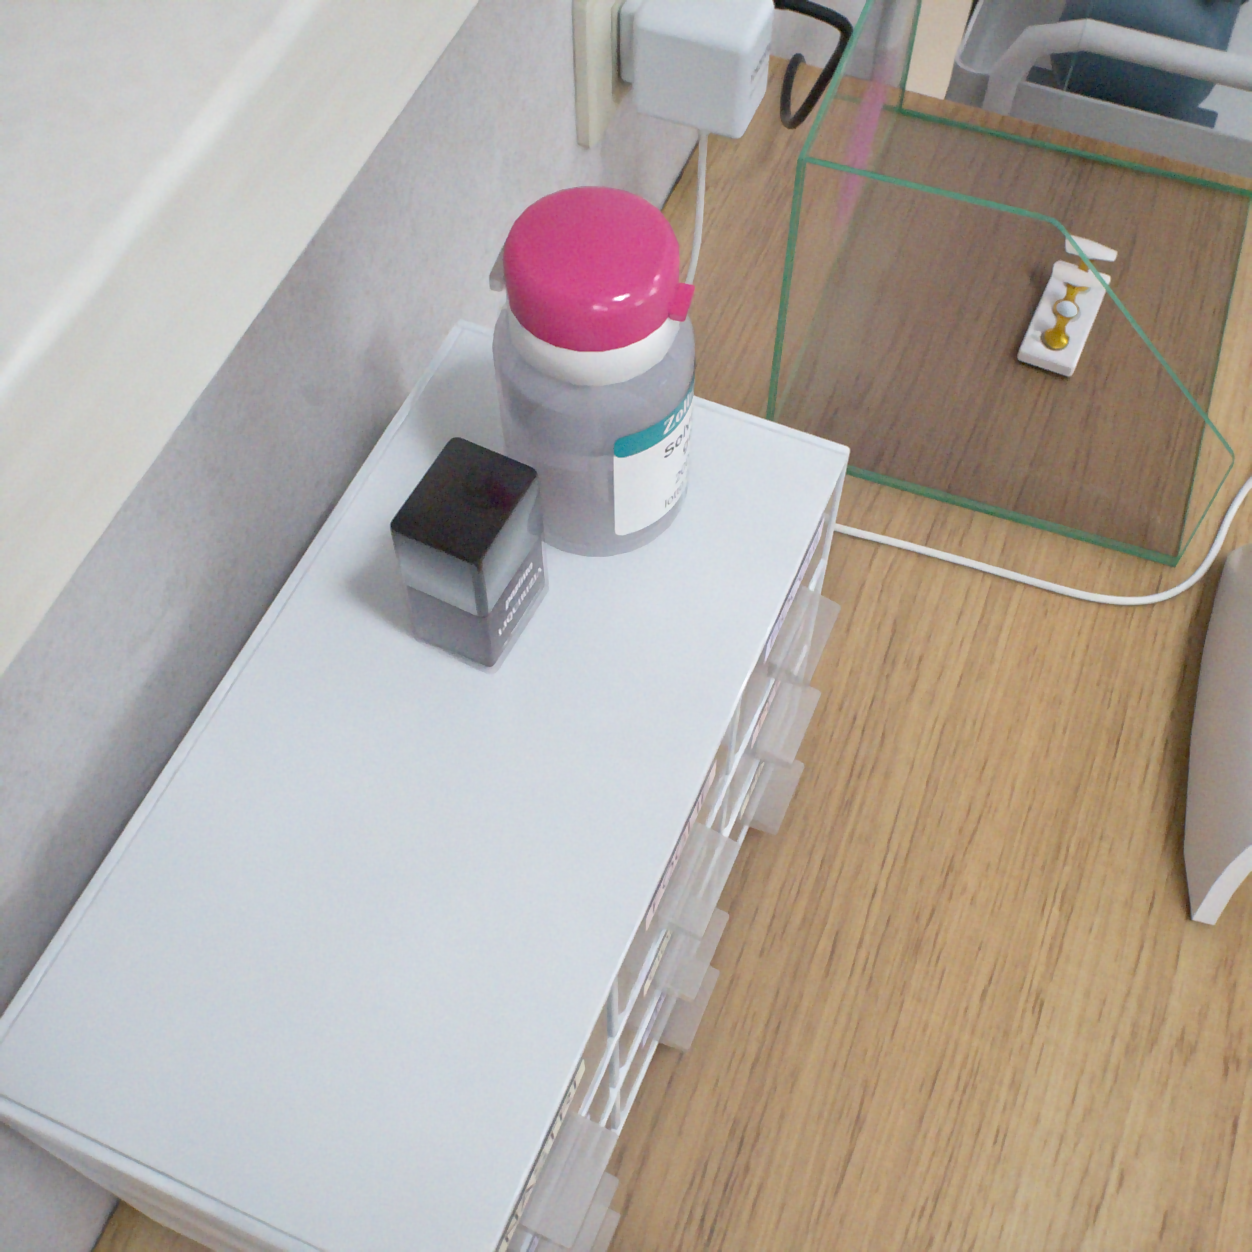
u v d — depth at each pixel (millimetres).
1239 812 603
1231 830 606
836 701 687
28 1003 411
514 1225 403
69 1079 401
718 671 466
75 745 439
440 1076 401
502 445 512
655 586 482
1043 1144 585
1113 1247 566
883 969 622
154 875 431
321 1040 406
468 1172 388
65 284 90
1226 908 635
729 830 577
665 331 418
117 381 96
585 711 458
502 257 425
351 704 460
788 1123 589
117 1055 404
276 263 111
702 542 491
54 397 90
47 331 88
